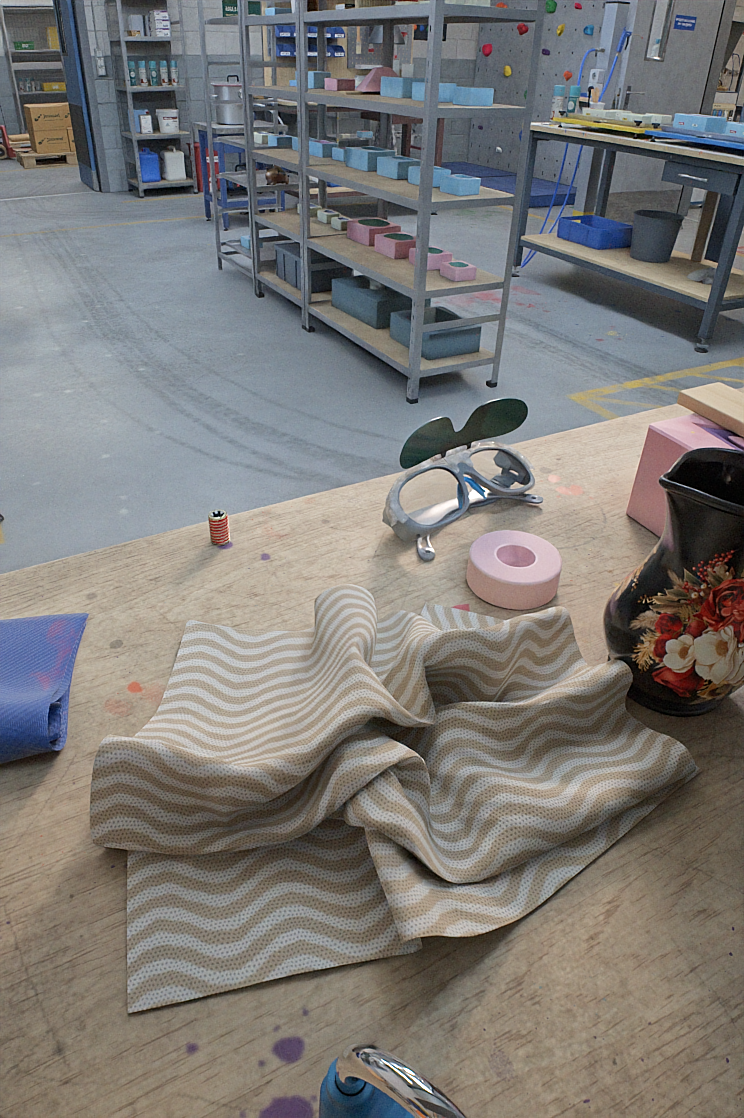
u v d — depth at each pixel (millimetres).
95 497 2362
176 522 2249
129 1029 295
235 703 445
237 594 534
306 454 2629
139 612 515
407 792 365
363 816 339
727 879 355
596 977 316
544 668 471
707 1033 297
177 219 6068
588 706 426
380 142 3406
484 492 616
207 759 357
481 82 8207
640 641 422
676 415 811
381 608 524
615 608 444
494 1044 294
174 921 333
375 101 2641
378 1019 301
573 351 3579
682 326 3966
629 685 431
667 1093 278
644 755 398
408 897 316
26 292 4268
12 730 391
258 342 3586
